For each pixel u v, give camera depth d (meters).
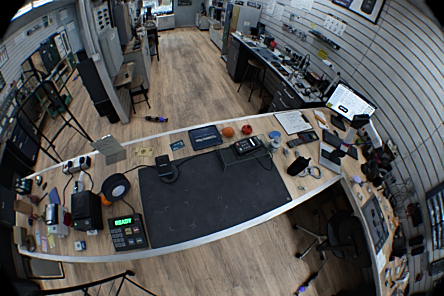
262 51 1.793
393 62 0.602
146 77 2.063
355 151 1.069
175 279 1.081
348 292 0.878
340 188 1.615
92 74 1.326
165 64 2.864
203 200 0.746
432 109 0.348
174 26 4.347
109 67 1.196
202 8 4.082
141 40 1.828
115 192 0.645
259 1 1.851
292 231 1.459
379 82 0.839
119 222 0.578
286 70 1.569
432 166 0.415
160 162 0.638
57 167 0.662
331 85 1.166
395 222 0.732
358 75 1.040
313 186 0.865
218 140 0.944
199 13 4.327
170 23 4.177
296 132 1.082
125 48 1.652
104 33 0.985
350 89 0.955
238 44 2.068
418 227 0.488
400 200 0.766
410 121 0.623
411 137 0.641
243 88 2.640
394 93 0.719
